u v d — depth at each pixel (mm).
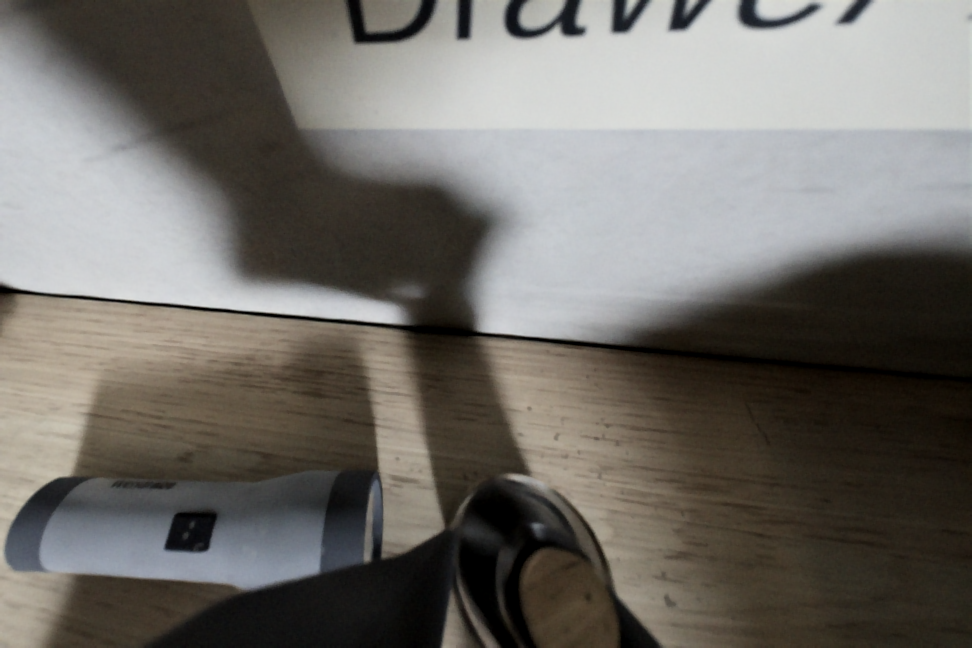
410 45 68
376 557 137
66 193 134
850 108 66
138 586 143
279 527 122
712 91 67
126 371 197
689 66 64
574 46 64
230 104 89
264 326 204
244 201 123
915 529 130
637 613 125
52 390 195
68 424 183
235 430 173
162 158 110
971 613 117
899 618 118
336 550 115
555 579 64
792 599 123
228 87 85
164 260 171
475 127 81
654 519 139
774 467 144
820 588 124
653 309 146
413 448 161
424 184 104
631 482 146
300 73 76
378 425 168
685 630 121
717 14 57
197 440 172
